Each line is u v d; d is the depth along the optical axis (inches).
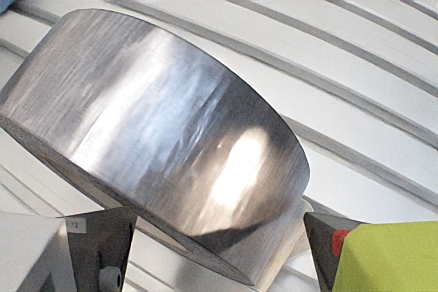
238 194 3.65
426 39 8.96
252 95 3.76
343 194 7.35
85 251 2.47
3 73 8.92
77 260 2.32
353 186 7.40
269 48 8.82
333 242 3.43
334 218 4.18
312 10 9.31
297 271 6.79
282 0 9.47
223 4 9.46
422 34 8.99
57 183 7.63
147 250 7.03
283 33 9.00
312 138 8.17
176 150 3.36
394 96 8.22
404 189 7.80
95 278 2.73
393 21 9.18
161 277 6.81
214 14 9.32
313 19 9.18
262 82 8.44
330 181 7.47
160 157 3.30
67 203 7.44
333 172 7.54
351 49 9.10
